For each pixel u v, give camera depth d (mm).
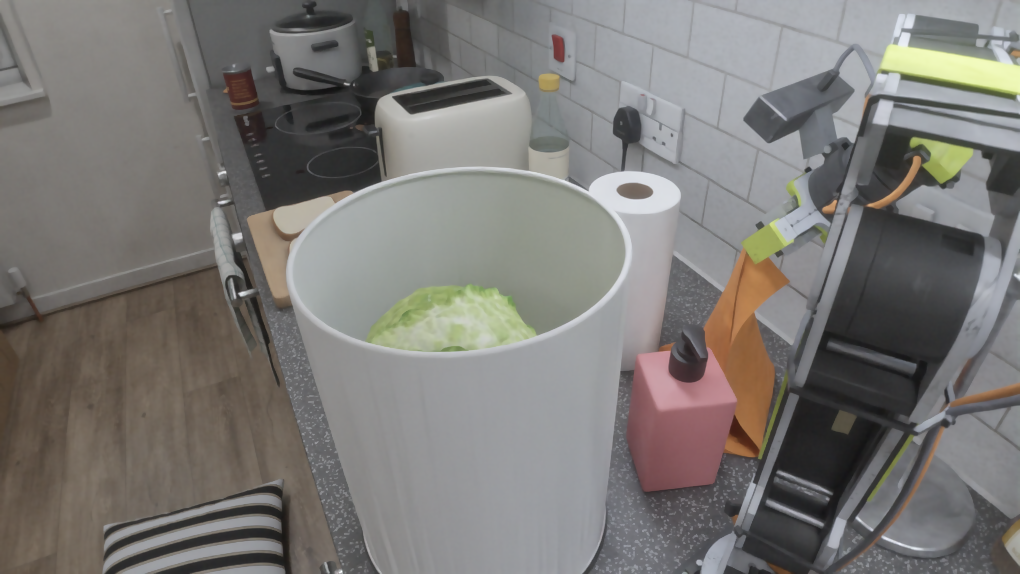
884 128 208
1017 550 513
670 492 632
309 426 720
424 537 457
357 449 428
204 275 2613
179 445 1863
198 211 2526
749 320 655
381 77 1639
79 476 1768
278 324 875
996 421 576
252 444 1862
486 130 1031
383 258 555
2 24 2006
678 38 832
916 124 212
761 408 682
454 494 417
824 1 617
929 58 303
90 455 1833
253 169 1284
